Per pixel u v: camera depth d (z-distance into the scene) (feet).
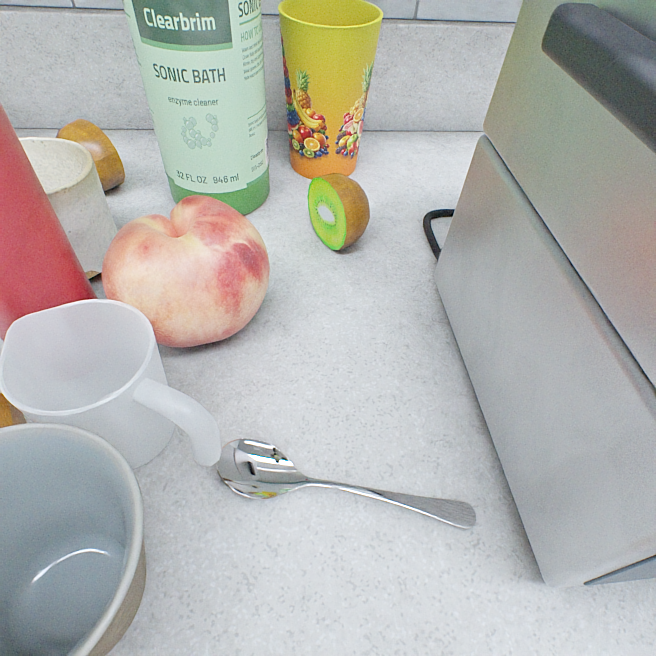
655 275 0.422
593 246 0.503
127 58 1.329
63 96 1.392
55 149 0.966
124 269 0.734
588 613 0.652
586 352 0.522
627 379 0.462
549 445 0.603
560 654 0.618
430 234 1.177
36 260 0.660
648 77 0.362
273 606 0.636
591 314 0.513
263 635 0.614
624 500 0.472
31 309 0.702
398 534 0.709
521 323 0.661
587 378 0.522
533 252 0.622
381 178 1.385
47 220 0.662
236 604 0.636
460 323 0.885
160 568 0.660
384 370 0.915
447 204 1.313
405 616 0.637
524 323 0.652
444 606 0.648
